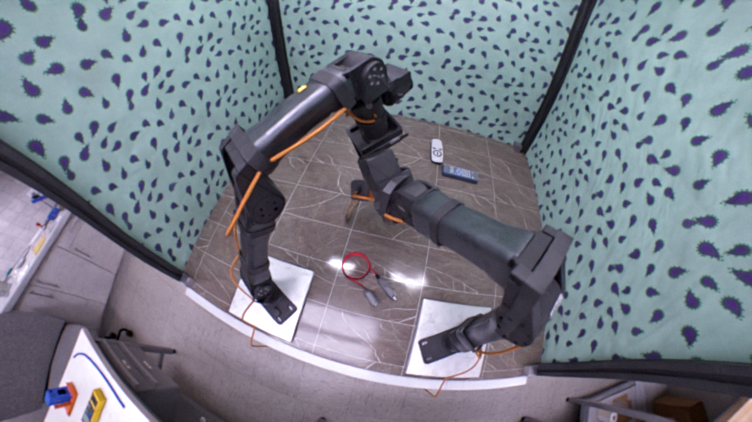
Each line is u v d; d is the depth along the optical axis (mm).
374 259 638
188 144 526
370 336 516
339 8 617
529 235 192
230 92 641
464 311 534
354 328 527
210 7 344
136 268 1168
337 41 755
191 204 597
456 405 838
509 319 183
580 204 471
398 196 352
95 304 649
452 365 449
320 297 572
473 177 786
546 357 400
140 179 358
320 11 635
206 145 612
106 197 243
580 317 339
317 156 860
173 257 522
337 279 603
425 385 433
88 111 147
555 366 316
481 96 803
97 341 307
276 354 1025
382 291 586
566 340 353
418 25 626
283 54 809
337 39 747
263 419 741
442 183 794
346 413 838
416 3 546
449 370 441
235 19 475
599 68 306
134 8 139
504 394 824
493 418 729
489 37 569
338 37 738
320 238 671
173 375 752
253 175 249
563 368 283
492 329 251
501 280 199
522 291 155
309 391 909
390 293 563
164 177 453
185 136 502
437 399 879
